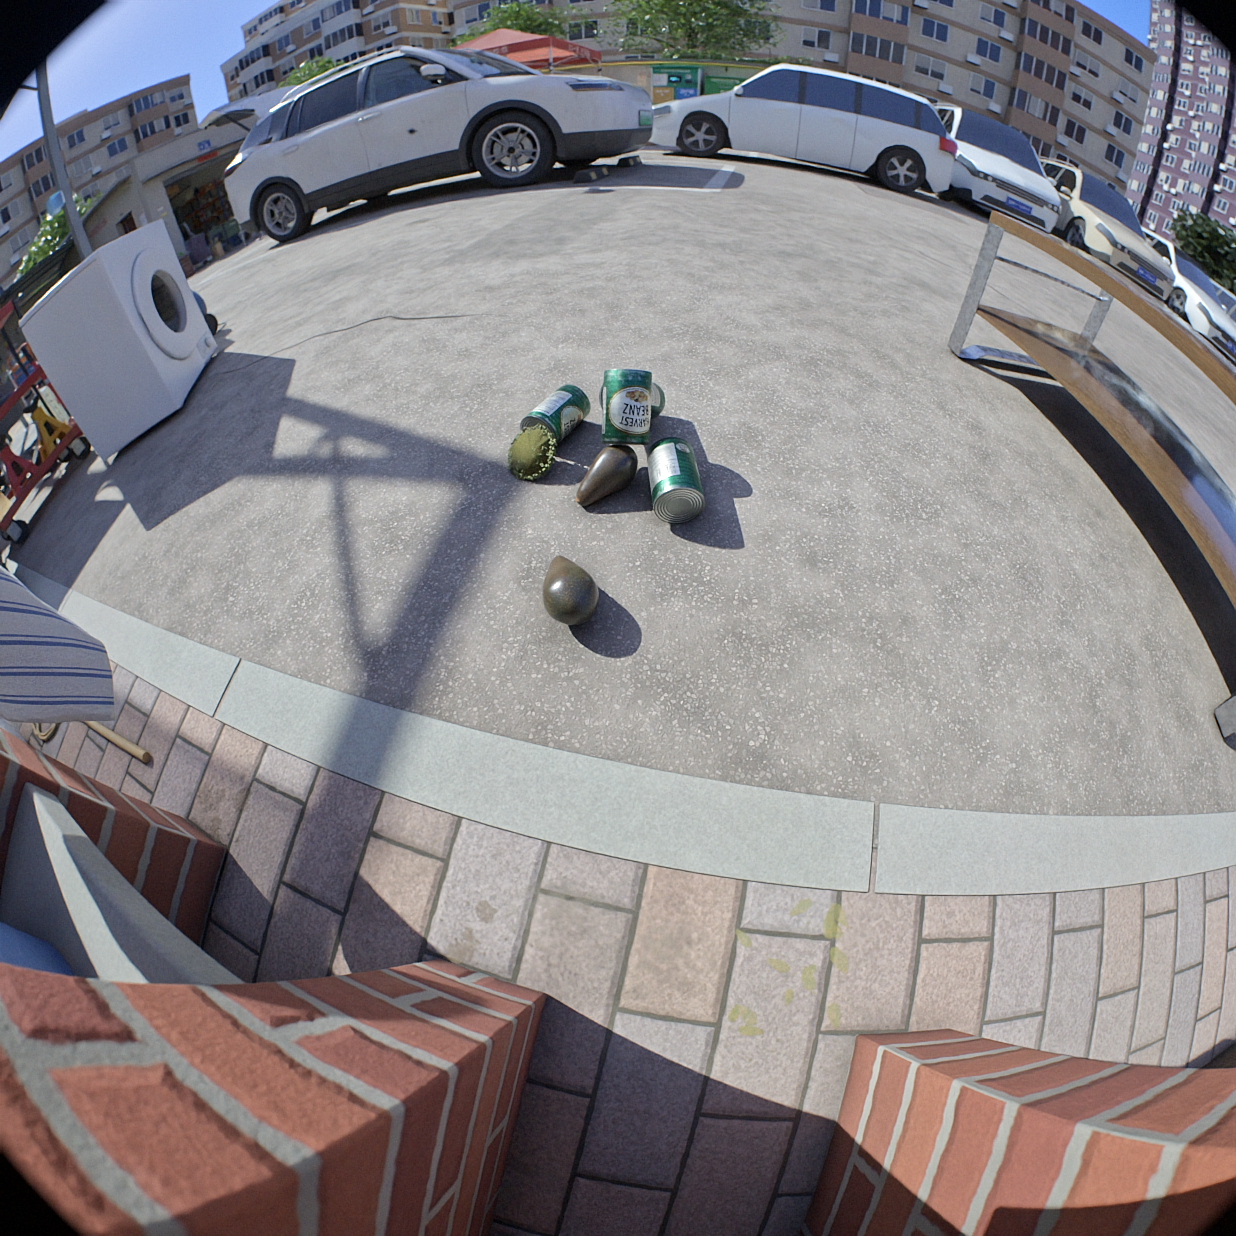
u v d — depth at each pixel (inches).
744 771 19.58
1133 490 31.36
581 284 48.27
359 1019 7.05
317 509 28.58
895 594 24.28
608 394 25.53
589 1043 13.88
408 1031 7.48
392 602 24.28
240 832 17.37
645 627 23.31
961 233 100.18
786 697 21.31
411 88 98.03
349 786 19.01
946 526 27.11
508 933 16.12
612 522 26.94
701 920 16.45
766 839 17.97
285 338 48.77
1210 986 9.51
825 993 14.61
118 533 29.70
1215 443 43.98
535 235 64.58
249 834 17.38
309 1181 2.08
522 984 15.06
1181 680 20.63
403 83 93.25
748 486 28.52
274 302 62.33
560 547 26.02
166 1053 2.51
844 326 42.81
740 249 57.92
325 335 46.65
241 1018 4.61
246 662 22.21
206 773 18.75
